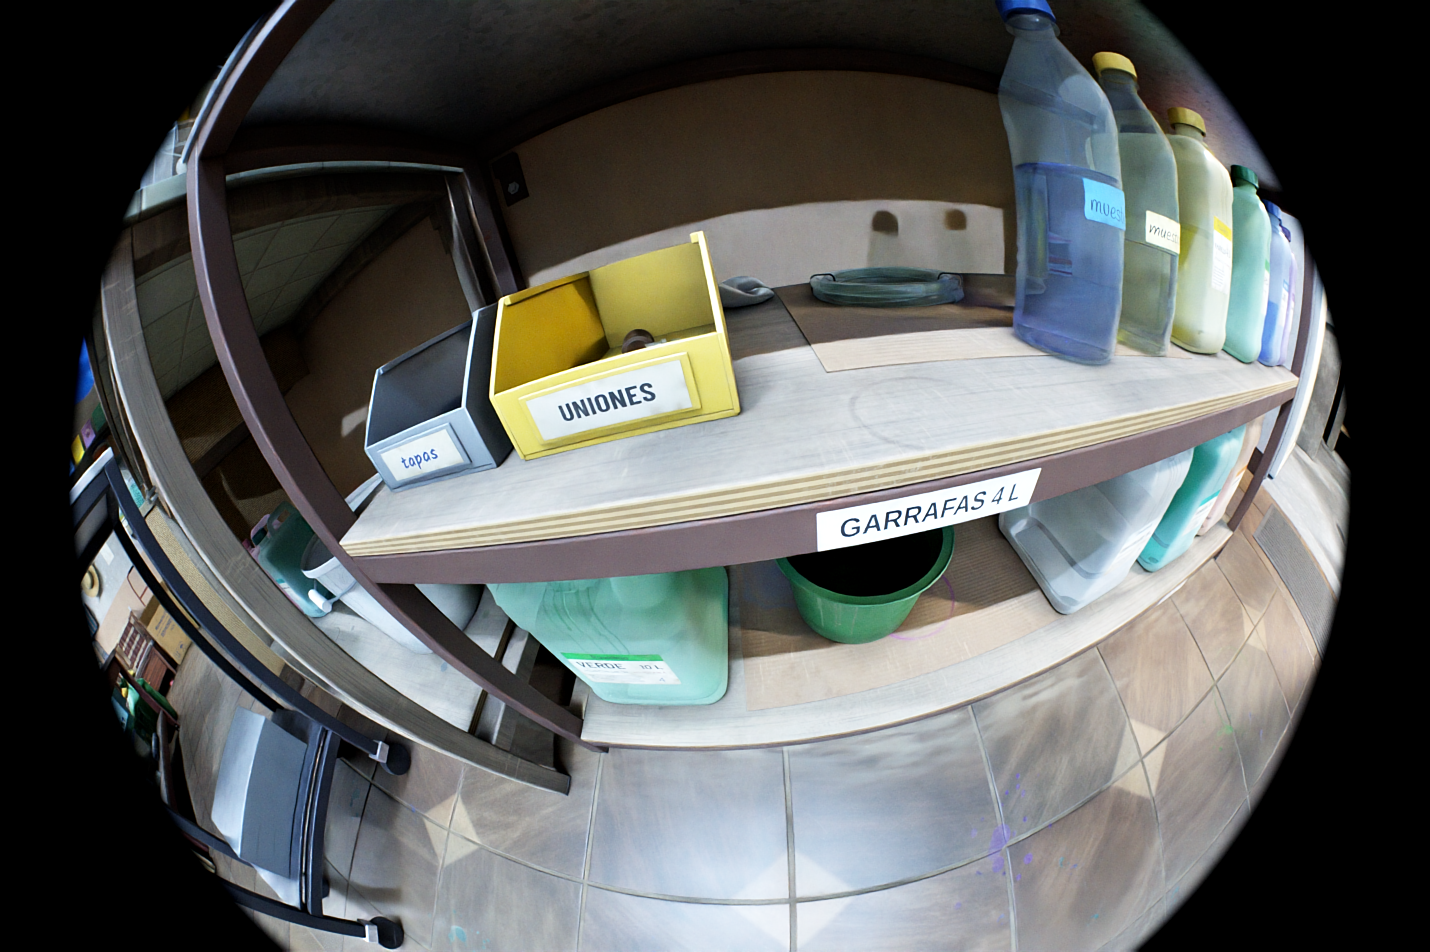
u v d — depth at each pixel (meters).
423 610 0.236
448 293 0.473
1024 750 0.285
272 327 0.333
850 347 0.211
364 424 0.623
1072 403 0.116
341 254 0.331
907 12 0.121
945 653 0.385
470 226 0.394
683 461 0.146
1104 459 0.114
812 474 0.123
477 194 0.348
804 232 0.435
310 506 0.148
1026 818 0.203
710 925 0.212
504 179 0.369
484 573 0.166
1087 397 0.116
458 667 0.268
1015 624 0.373
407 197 0.271
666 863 0.298
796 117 0.330
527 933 0.177
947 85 0.250
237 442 0.398
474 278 0.422
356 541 0.163
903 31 0.161
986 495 0.127
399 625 0.361
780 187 0.398
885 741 0.386
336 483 0.743
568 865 0.292
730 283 0.389
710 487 0.128
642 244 0.452
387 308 0.472
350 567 0.182
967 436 0.117
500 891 0.234
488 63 0.147
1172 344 0.140
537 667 0.604
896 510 0.132
